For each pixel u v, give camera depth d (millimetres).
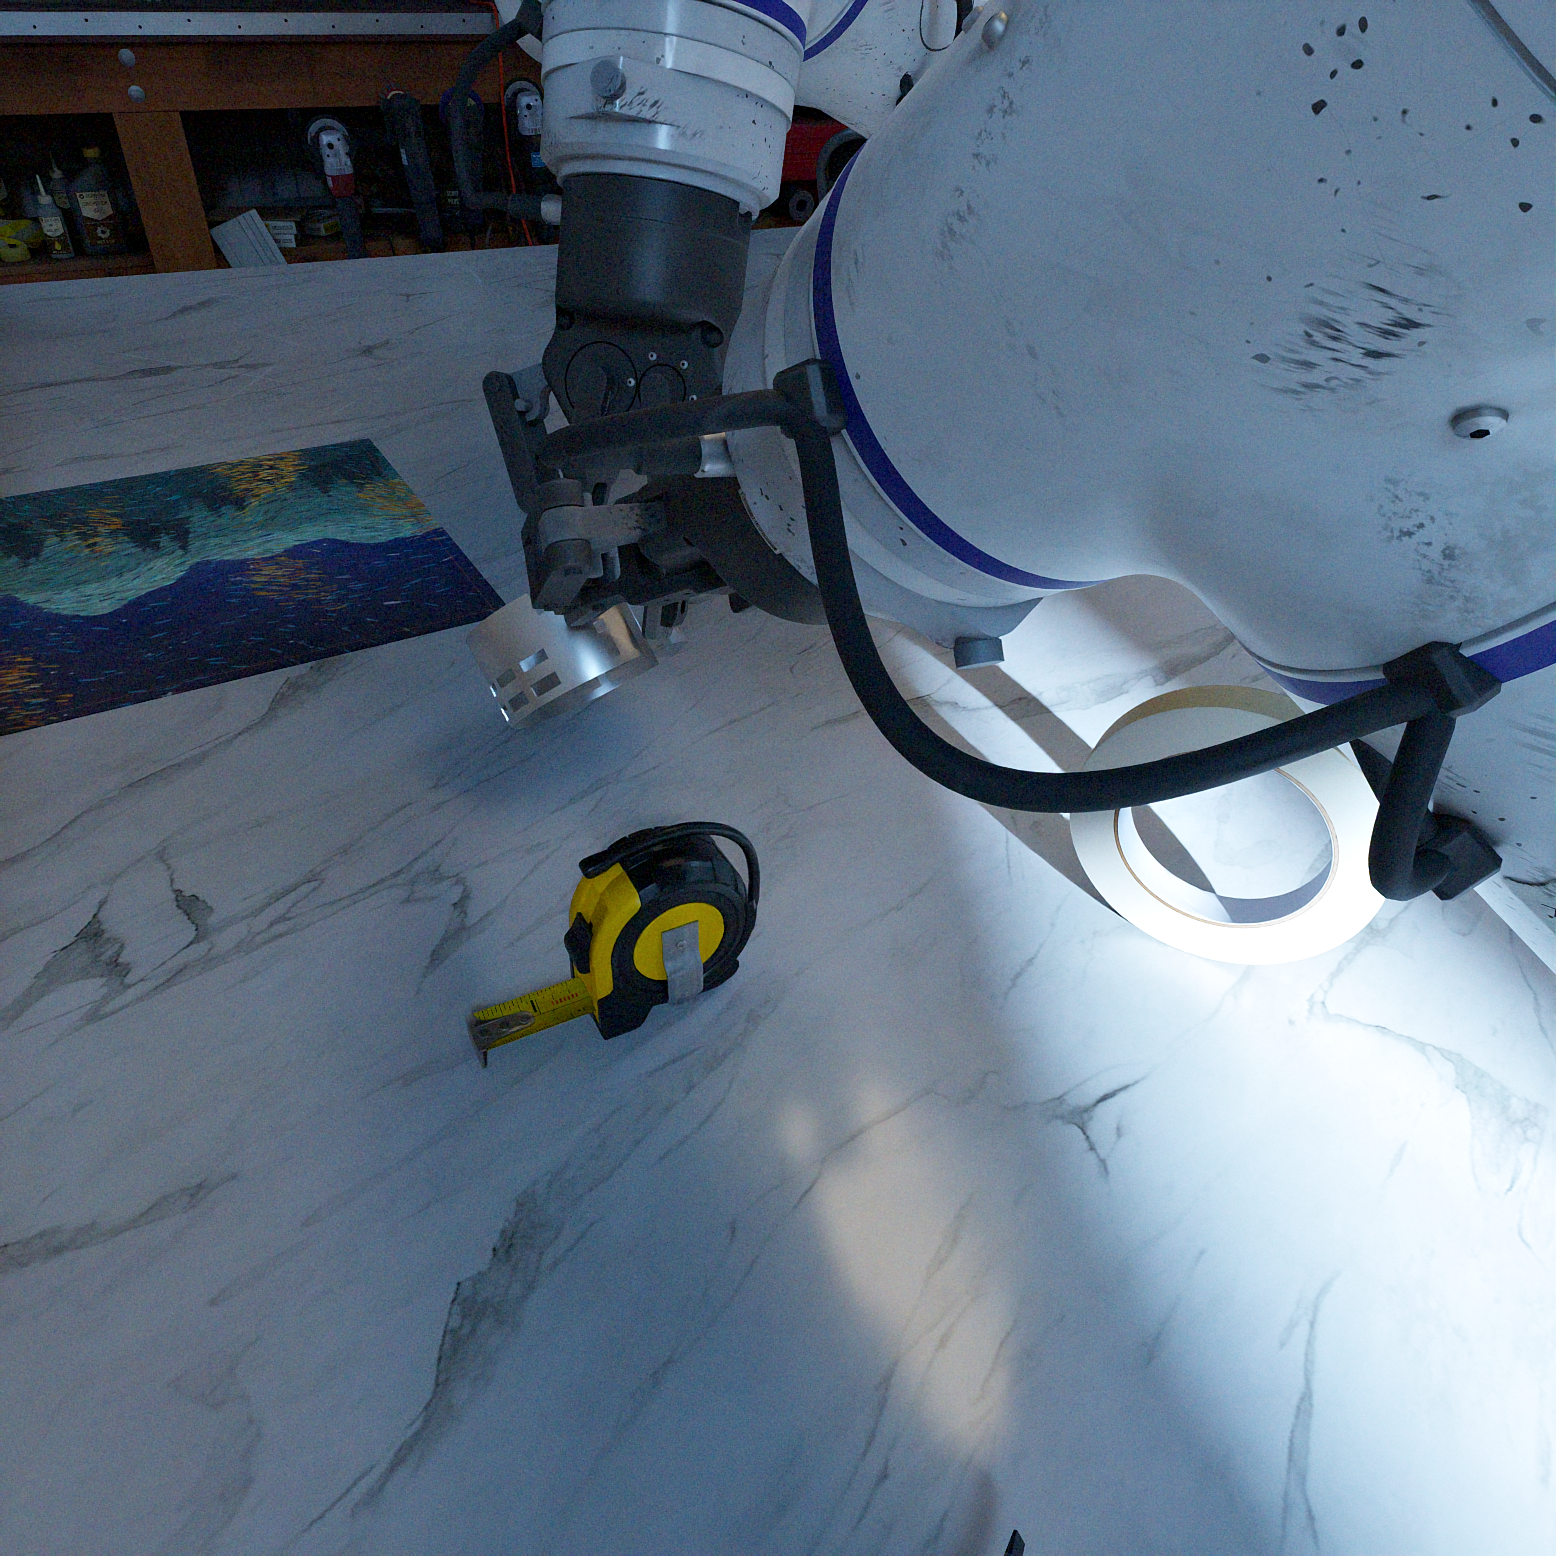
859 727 581
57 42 2441
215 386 940
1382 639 173
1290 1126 397
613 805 525
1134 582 719
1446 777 191
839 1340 333
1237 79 124
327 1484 298
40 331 1037
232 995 428
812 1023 427
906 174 179
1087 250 149
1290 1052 423
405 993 431
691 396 453
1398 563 161
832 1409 317
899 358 188
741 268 447
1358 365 137
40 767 533
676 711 587
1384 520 157
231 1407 312
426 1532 290
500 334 1077
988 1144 387
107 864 482
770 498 246
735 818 520
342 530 736
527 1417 313
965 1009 435
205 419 882
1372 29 112
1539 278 118
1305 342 138
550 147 422
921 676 622
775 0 403
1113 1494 303
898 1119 394
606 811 521
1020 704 603
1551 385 132
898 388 192
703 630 653
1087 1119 397
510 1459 304
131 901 465
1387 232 122
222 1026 416
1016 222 157
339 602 662
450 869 487
